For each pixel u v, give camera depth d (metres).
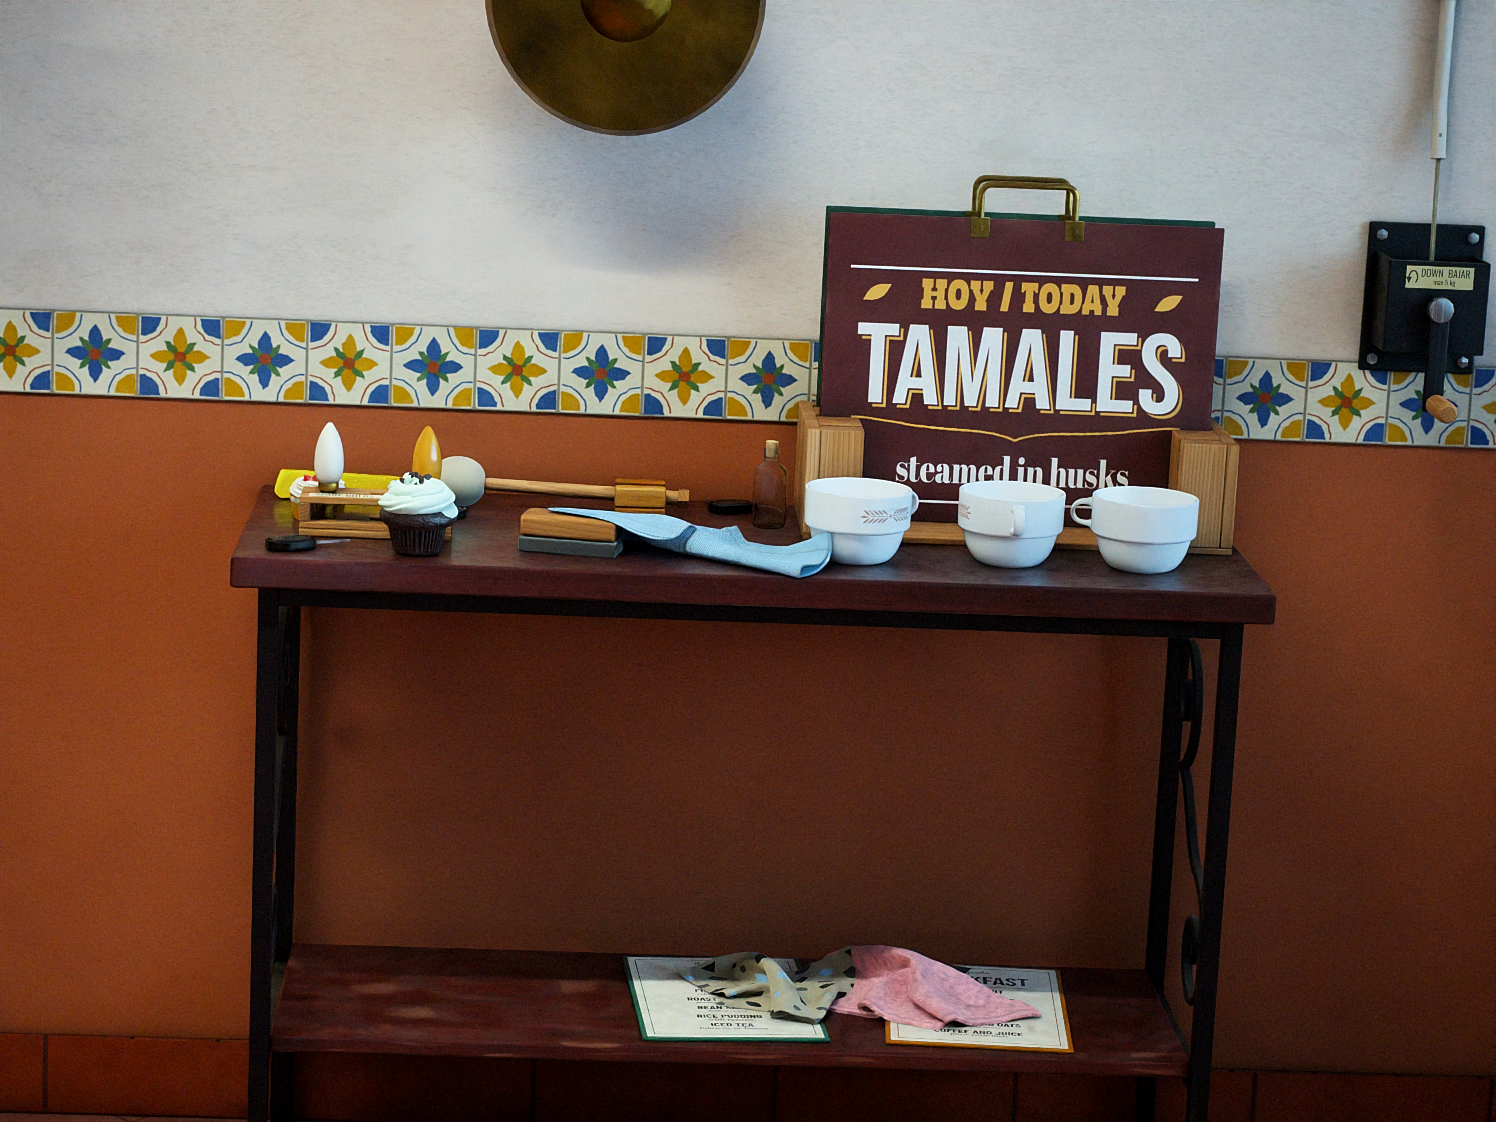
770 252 4.512
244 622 4.576
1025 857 4.680
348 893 4.651
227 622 4.575
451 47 4.446
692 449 4.556
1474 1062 4.760
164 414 4.519
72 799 4.612
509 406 4.532
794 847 4.664
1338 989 4.733
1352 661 4.646
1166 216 4.524
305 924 4.657
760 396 4.543
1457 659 4.652
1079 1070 4.333
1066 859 4.682
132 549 4.551
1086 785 4.664
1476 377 4.576
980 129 4.493
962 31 4.468
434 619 4.585
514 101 4.462
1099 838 4.679
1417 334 4.475
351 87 4.450
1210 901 4.282
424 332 4.509
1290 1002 4.733
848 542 4.209
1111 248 4.398
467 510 4.437
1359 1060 4.753
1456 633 4.645
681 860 4.661
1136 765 4.662
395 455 4.542
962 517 4.258
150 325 4.493
